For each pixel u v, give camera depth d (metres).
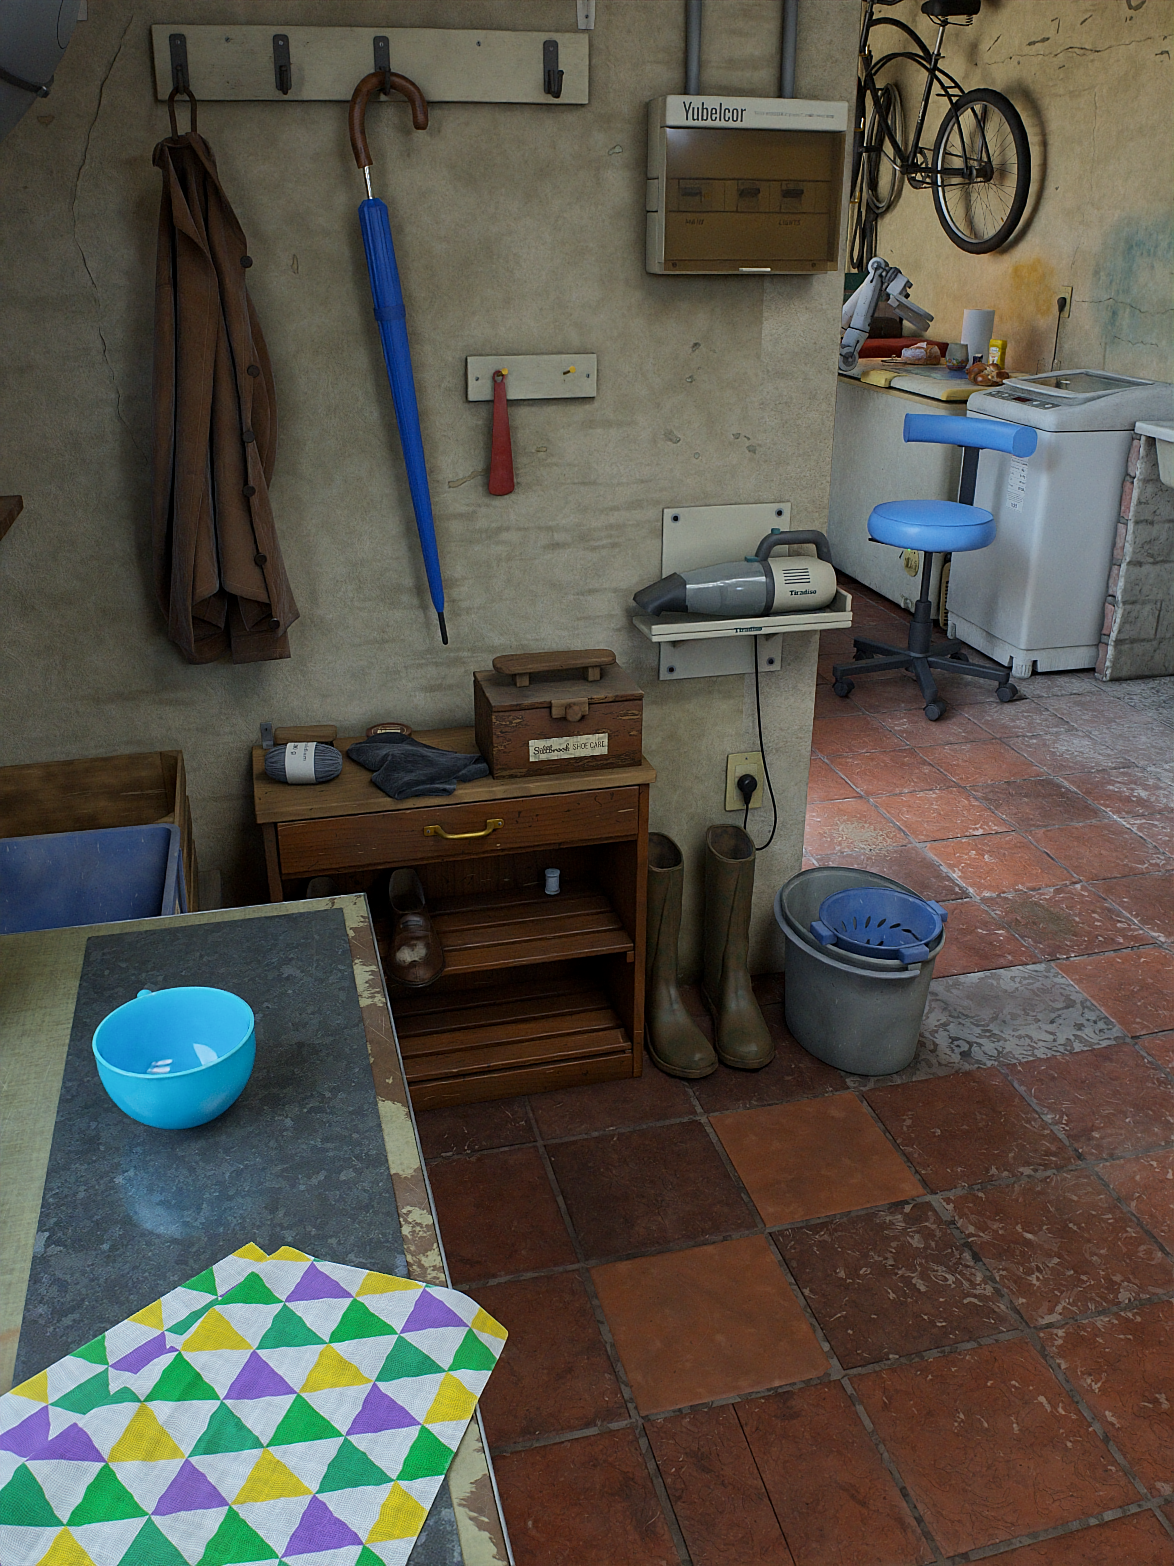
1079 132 4.842
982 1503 1.567
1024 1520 1.543
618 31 1.930
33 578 2.032
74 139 1.807
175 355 1.861
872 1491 1.585
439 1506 0.600
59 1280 0.729
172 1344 0.676
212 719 2.197
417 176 1.943
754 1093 2.334
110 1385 0.660
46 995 1.003
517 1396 1.723
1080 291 4.959
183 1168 0.819
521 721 2.055
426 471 2.123
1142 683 4.396
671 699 2.401
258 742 2.233
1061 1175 2.125
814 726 4.011
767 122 1.944
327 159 1.902
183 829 1.985
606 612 2.301
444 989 2.506
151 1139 0.845
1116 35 4.562
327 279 1.969
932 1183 2.110
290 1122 0.863
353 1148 0.839
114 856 1.832
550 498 2.194
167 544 2.008
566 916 2.364
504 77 1.899
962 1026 2.527
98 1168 0.818
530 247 2.025
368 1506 0.598
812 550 2.354
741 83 2.004
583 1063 2.333
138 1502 0.597
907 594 5.050
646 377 2.153
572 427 2.155
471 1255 1.966
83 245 1.864
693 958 2.645
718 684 2.413
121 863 1.838
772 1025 2.531
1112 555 4.307
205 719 2.194
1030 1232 2.004
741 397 2.207
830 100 1.959
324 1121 0.864
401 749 2.092
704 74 1.985
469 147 1.944
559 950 2.245
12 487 1.971
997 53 5.293
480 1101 2.309
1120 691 4.316
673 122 1.911
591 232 2.039
